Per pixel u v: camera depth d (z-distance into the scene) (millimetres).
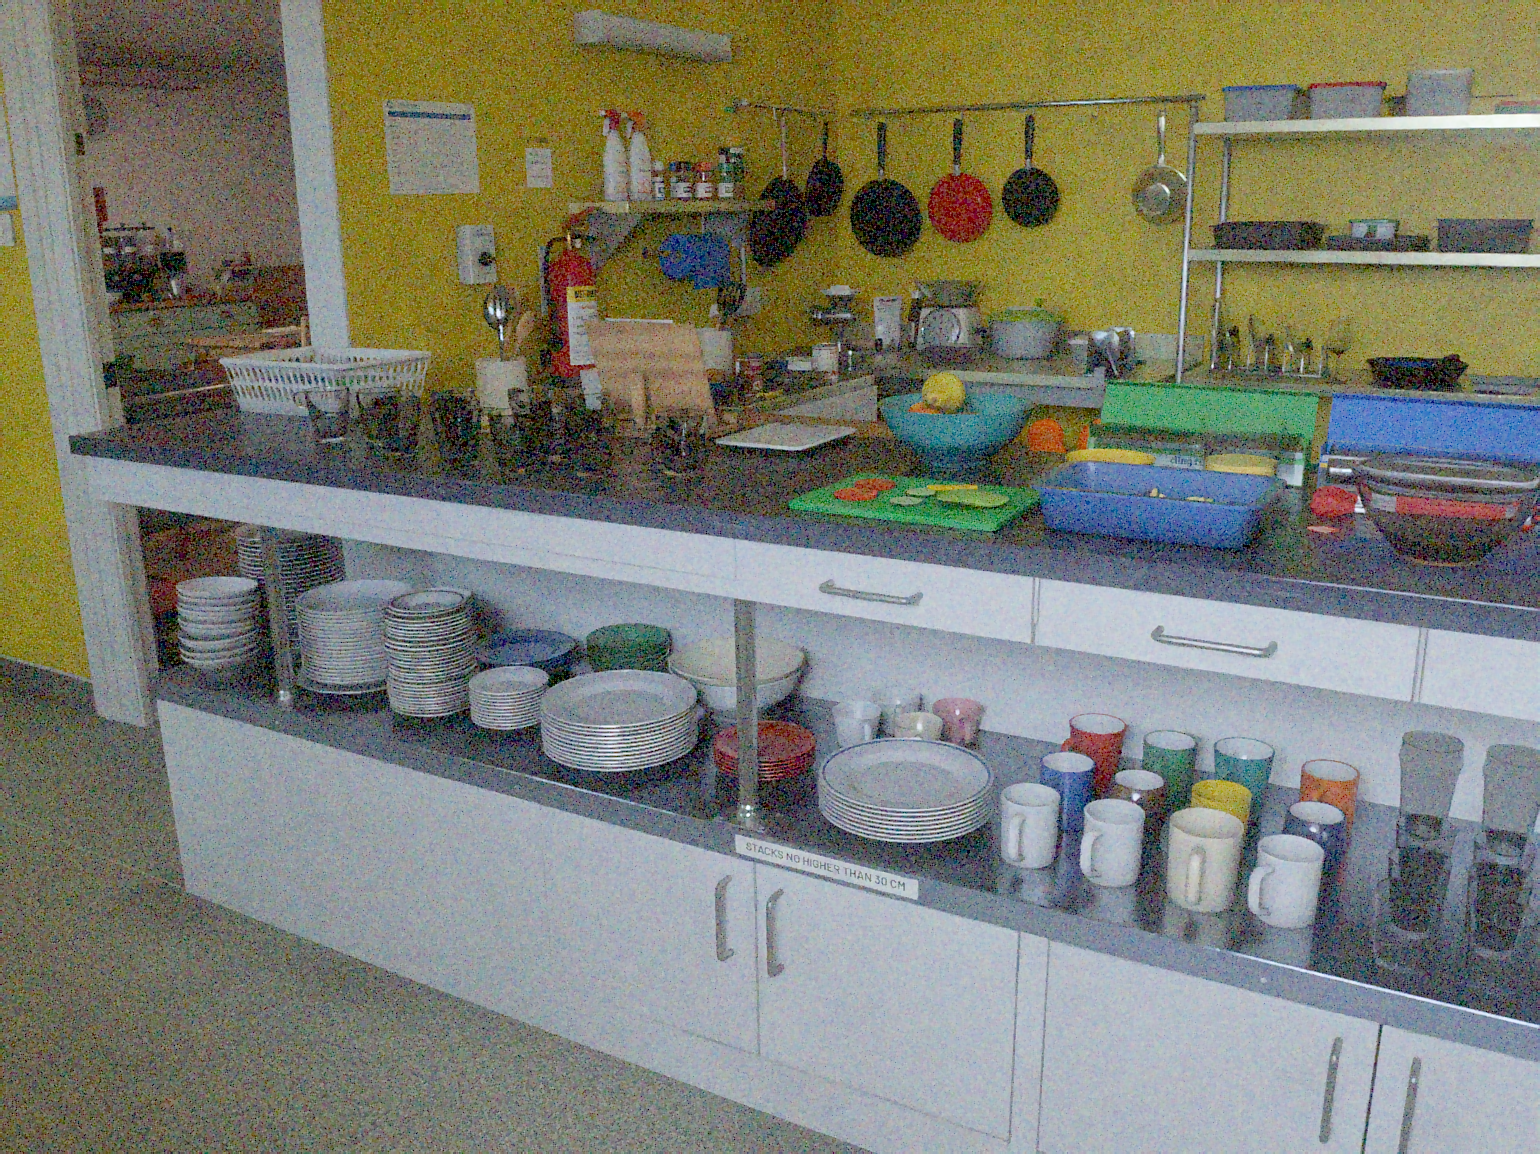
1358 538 1595
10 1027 2330
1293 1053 1624
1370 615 1399
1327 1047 1599
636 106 3733
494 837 2269
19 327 3601
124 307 8164
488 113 3230
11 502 3829
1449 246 3474
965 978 1845
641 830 2085
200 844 2740
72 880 2863
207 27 7540
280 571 2457
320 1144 2034
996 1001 1828
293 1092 2158
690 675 2331
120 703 3759
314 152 2855
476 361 3094
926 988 1883
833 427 2340
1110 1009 1740
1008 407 2152
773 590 1802
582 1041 2281
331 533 2246
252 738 2556
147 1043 2287
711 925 2062
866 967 1928
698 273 3849
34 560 3837
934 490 1830
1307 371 3972
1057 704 2267
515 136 3323
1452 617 1358
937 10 4470
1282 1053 1631
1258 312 4181
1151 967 1696
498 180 3290
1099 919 1715
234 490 2338
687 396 2373
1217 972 1647
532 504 1962
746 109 4226
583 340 3430
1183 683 2144
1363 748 2022
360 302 2957
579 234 3434
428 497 2068
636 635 2638
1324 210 4011
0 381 3712
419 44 3008
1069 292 4475
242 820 2640
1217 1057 1678
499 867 2281
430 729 2385
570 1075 2201
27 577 3879
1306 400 1936
